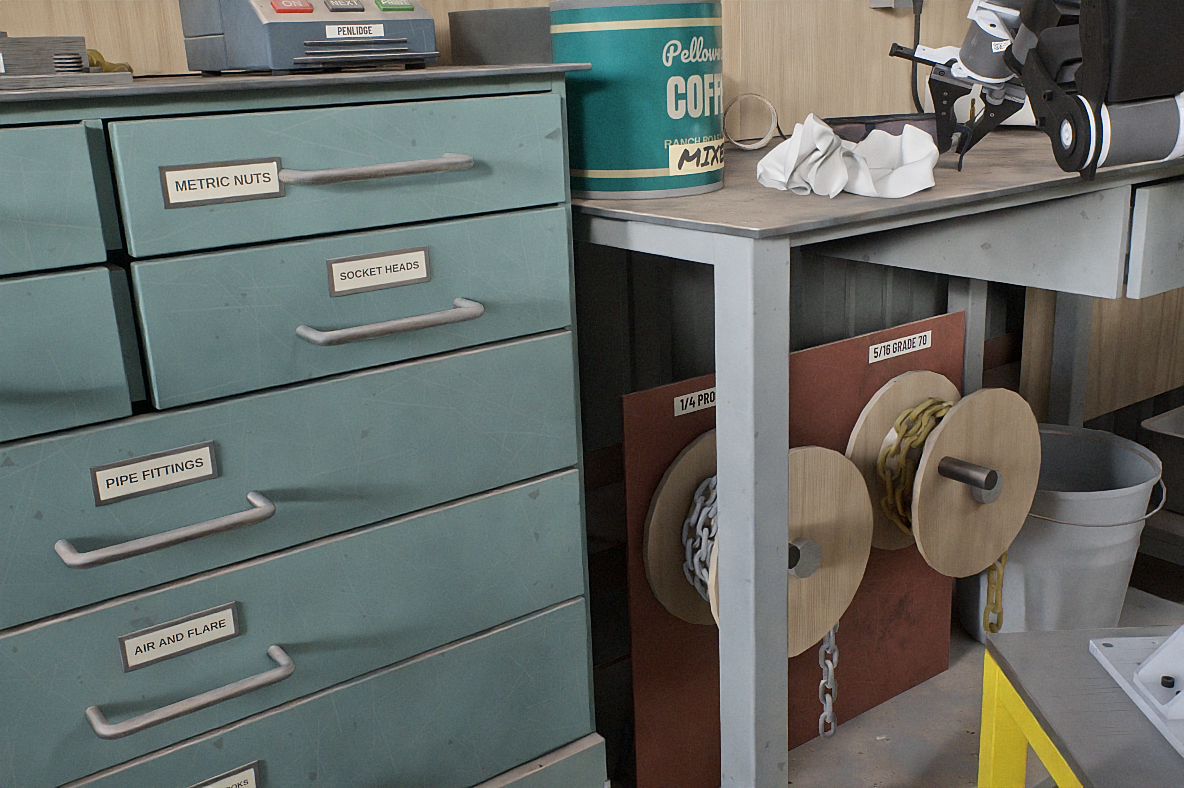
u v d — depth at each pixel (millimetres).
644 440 1182
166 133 765
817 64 1646
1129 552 1566
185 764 864
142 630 823
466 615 987
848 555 1218
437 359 920
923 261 1465
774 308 934
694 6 1009
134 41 1115
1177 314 2376
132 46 1115
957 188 1020
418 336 905
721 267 937
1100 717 988
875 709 1504
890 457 1347
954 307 1915
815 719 1440
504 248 935
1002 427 1335
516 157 925
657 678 1263
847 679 1462
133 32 1113
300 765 922
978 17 1067
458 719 1005
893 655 1509
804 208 943
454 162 848
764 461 963
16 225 725
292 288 837
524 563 1012
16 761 792
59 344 753
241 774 891
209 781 877
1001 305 2397
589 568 1618
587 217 1083
